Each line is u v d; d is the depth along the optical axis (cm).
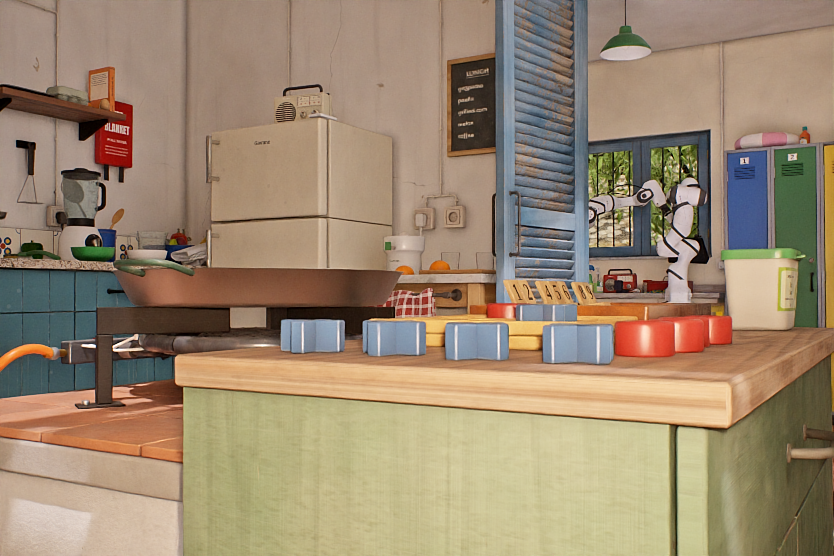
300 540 59.5
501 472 51.5
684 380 45.2
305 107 327.8
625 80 614.4
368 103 356.4
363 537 56.7
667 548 46.3
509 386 50.3
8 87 311.2
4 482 98.0
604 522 48.1
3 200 329.3
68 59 355.4
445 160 336.6
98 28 368.7
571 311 72.4
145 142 390.6
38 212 342.4
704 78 585.4
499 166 267.9
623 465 47.6
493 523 51.8
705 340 72.1
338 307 117.4
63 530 92.4
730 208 534.8
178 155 408.1
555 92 295.2
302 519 59.5
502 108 267.4
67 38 355.1
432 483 54.0
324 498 58.5
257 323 318.9
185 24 413.0
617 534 47.7
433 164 339.4
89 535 90.1
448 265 286.8
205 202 404.7
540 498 50.2
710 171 589.0
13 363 269.5
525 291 104.3
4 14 330.5
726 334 76.8
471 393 51.6
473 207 329.7
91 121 354.9
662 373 48.7
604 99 622.3
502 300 266.4
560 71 296.8
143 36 390.3
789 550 74.4
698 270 585.4
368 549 56.5
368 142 332.4
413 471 54.8
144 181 389.9
